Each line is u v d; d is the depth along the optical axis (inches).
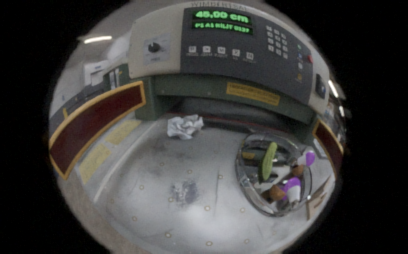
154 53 10.39
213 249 2.79
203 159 11.26
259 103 13.29
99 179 6.38
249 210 5.71
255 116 23.17
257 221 4.45
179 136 13.93
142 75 13.40
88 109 5.14
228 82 12.79
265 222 4.02
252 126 18.38
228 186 8.25
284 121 22.09
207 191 7.89
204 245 3.25
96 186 5.37
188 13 4.92
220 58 9.49
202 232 4.44
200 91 14.72
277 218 3.76
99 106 6.75
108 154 10.10
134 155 10.90
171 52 10.27
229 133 15.92
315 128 8.73
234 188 8.00
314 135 9.04
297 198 3.25
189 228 4.75
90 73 44.91
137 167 9.45
